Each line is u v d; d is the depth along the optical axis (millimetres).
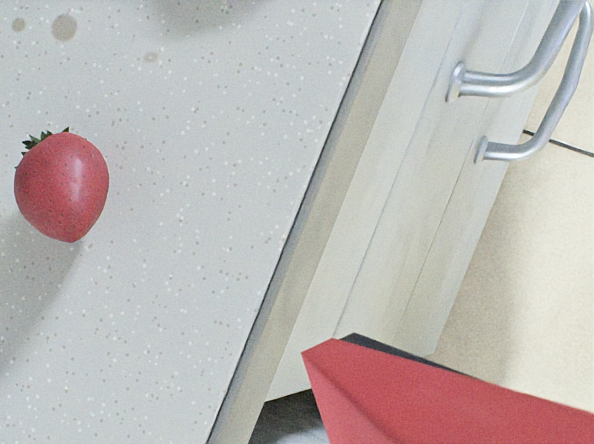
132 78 267
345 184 280
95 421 264
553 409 53
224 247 259
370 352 72
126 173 266
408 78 432
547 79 1130
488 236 1133
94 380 264
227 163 260
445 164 624
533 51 849
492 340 1125
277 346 277
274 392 418
